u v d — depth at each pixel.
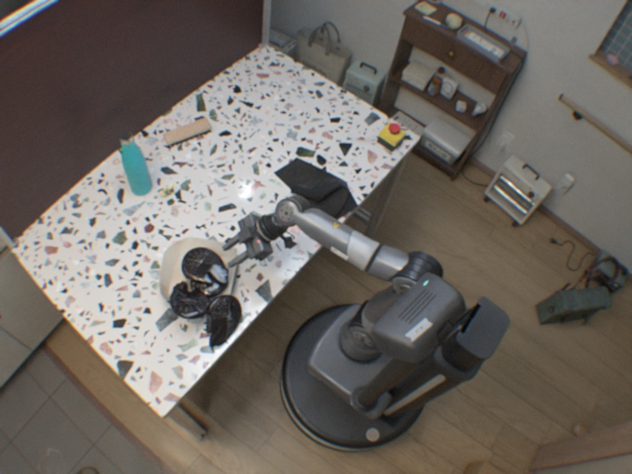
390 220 2.446
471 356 1.012
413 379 1.286
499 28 1.970
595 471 1.383
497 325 1.035
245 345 2.052
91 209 1.388
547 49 1.881
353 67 2.568
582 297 2.071
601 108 1.892
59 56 1.052
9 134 1.058
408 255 1.069
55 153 1.258
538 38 1.872
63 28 1.003
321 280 2.243
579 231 2.487
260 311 1.296
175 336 1.233
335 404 1.723
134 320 1.239
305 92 1.717
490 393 2.051
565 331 2.242
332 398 1.733
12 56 0.920
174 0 1.272
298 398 1.719
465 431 1.955
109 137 1.431
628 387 2.112
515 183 2.345
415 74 2.307
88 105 1.261
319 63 2.691
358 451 1.792
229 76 1.721
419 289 0.882
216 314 1.199
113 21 1.133
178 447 1.799
